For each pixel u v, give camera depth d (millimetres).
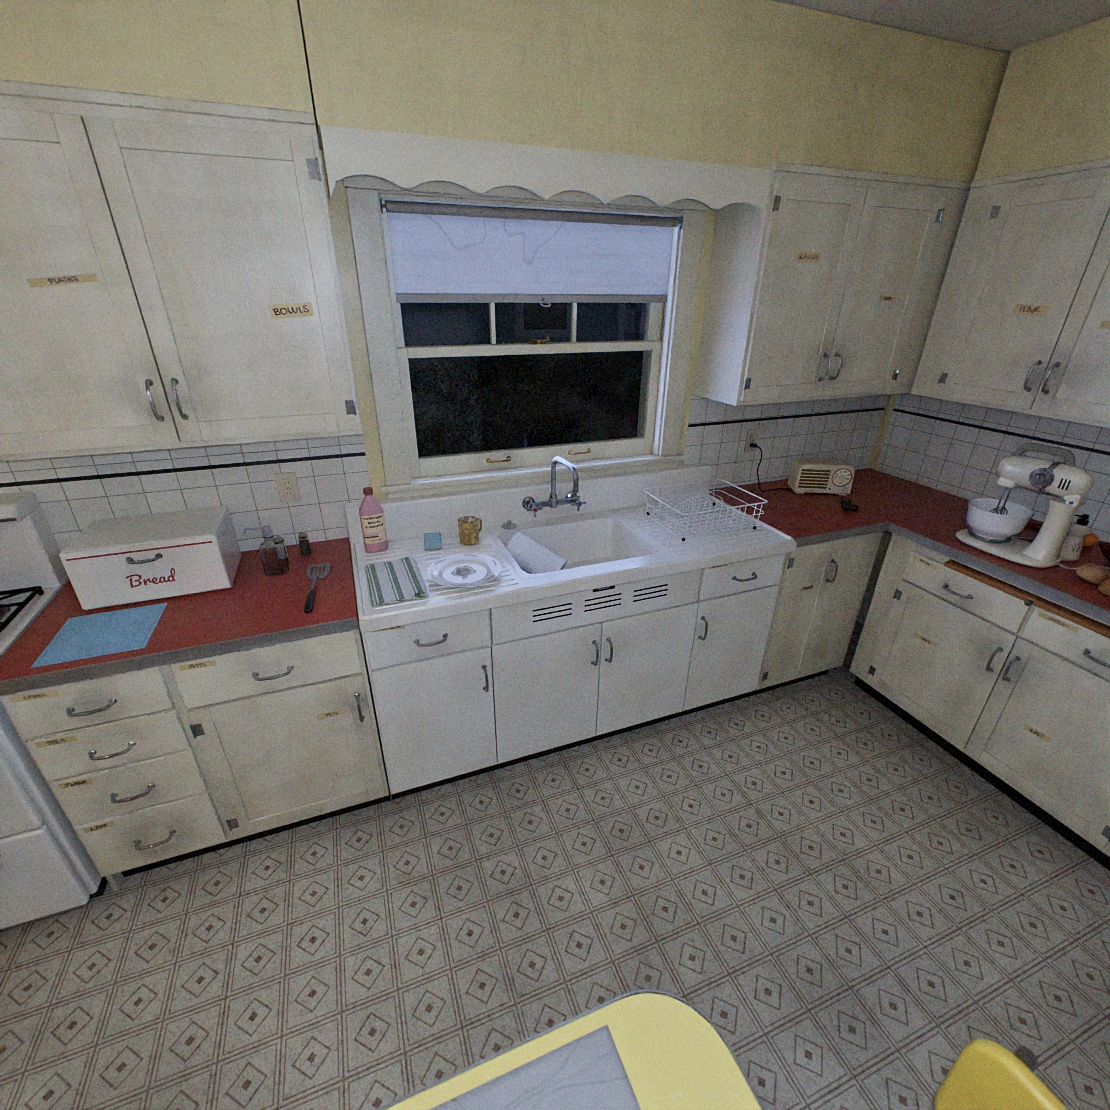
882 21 1769
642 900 1771
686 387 2433
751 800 2123
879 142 1958
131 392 1469
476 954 1623
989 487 2516
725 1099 767
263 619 1613
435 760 2001
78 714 1436
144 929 1682
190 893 1784
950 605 2157
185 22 1233
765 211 1909
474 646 1848
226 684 1586
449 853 1916
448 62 1430
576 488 2040
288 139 1362
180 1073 1373
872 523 2316
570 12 1478
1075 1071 1385
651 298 2211
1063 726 1865
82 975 1568
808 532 2225
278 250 1454
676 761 2298
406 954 1622
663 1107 760
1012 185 2021
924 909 1749
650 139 1682
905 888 1811
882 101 1898
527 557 2130
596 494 2411
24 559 1720
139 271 1365
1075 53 1808
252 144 1342
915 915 1732
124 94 1238
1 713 1419
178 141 1293
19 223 1261
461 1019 1478
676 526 2285
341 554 2016
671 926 1698
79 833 1617
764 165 1844
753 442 2681
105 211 1298
